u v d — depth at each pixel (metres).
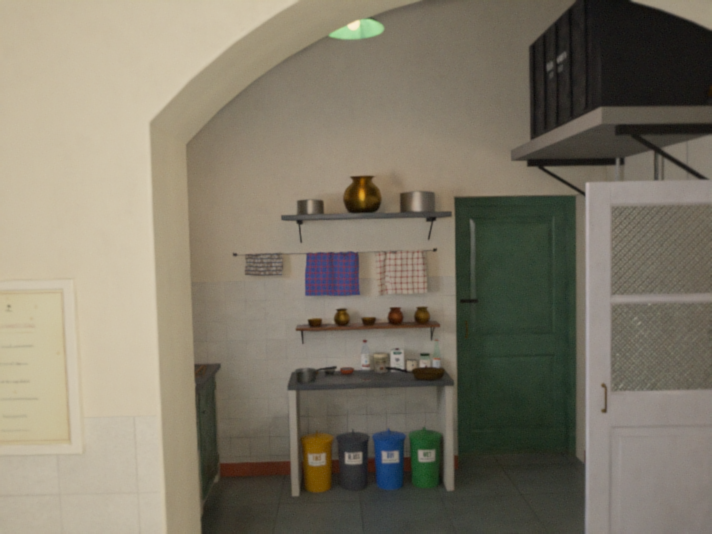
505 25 4.738
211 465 4.492
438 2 4.712
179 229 1.380
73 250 1.173
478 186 4.796
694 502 2.935
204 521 4.075
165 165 1.276
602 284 2.894
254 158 4.731
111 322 1.183
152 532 1.207
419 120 4.755
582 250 4.886
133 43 1.157
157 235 1.207
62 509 1.199
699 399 2.906
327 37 4.700
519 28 4.742
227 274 4.771
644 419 2.921
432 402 4.874
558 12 4.745
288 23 1.249
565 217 5.054
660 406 2.915
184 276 1.416
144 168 1.170
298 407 4.659
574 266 5.015
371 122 4.744
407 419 4.875
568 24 3.528
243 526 3.995
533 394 5.126
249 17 1.161
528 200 4.975
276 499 4.401
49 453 1.171
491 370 5.104
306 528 3.951
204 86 1.253
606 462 2.938
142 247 1.177
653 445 2.928
